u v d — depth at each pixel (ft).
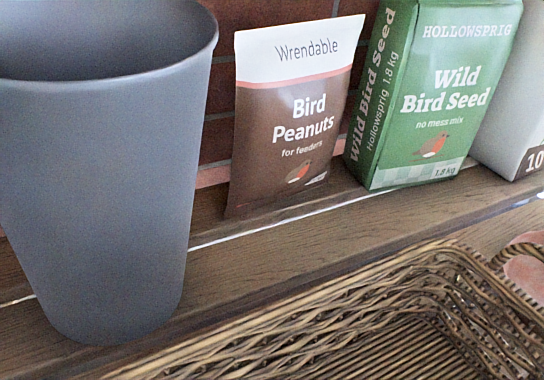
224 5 1.722
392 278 1.333
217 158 2.141
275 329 1.167
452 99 1.836
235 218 1.842
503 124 2.122
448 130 1.943
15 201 0.964
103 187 0.943
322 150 1.804
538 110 1.992
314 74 1.568
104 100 0.814
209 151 2.095
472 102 1.893
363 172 2.009
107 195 0.961
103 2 1.227
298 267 1.679
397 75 1.701
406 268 1.369
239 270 1.639
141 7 1.227
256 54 1.436
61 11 1.211
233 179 1.710
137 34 1.268
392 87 1.737
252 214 1.870
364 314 1.403
